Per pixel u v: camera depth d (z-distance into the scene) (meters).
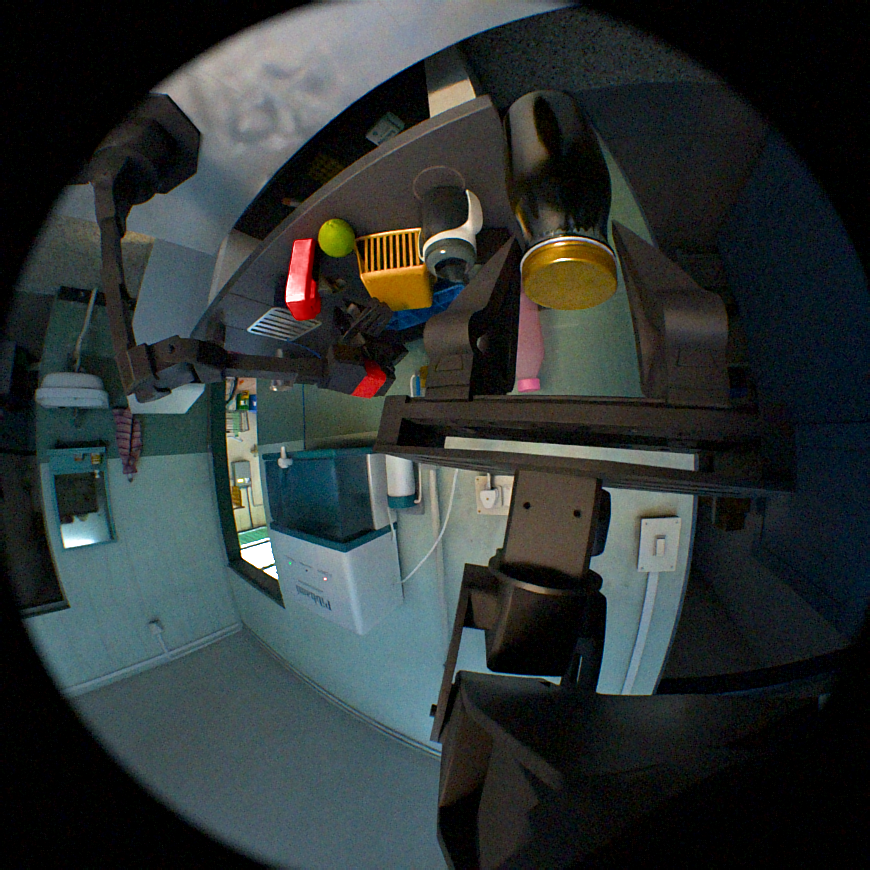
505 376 0.125
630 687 0.462
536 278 0.102
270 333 0.679
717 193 0.643
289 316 0.599
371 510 0.687
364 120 0.356
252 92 0.132
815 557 0.471
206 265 0.883
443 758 0.054
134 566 1.028
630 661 0.474
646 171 0.692
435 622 0.741
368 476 0.686
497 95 0.480
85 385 0.686
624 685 0.471
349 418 0.859
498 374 0.114
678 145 0.494
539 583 0.068
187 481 1.486
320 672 1.115
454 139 0.203
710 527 1.746
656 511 0.474
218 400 1.697
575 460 0.059
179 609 1.239
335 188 0.258
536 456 0.064
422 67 0.242
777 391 0.776
